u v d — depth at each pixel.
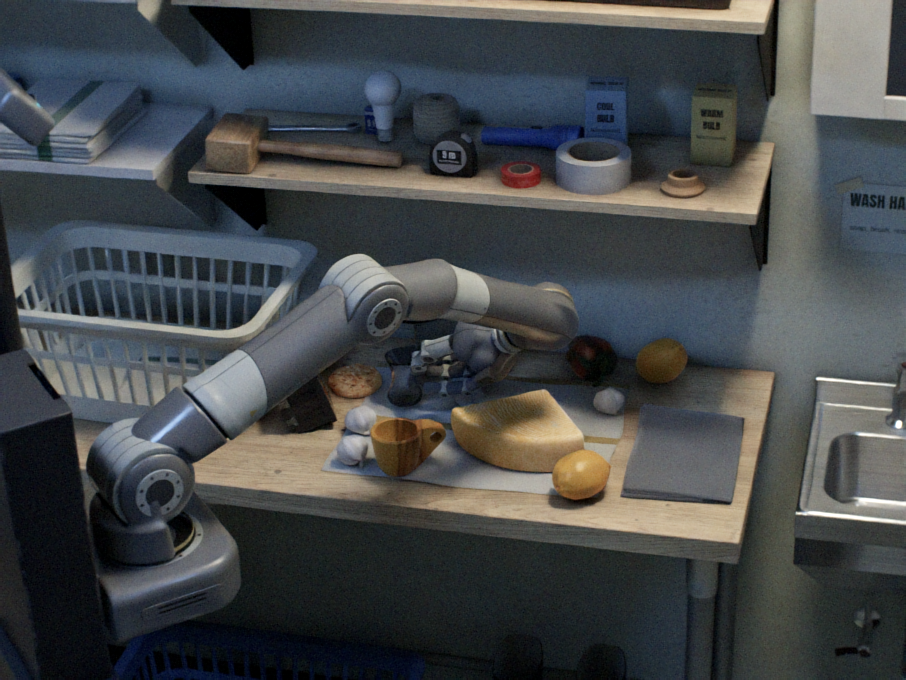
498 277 3.336
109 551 2.561
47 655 2.501
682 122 3.116
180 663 3.947
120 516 2.526
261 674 3.744
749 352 3.284
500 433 3.010
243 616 3.847
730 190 2.932
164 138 3.193
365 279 2.623
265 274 3.311
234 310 3.504
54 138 3.099
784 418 3.328
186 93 3.317
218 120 3.327
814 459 3.119
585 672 3.483
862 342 3.222
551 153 3.080
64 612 2.487
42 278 3.303
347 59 3.211
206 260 3.468
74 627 2.504
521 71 3.144
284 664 3.880
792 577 3.478
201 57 3.273
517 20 2.804
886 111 2.889
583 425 3.146
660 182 2.966
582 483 2.910
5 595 2.578
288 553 3.741
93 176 3.444
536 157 3.068
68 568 2.462
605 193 2.931
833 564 3.016
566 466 2.919
